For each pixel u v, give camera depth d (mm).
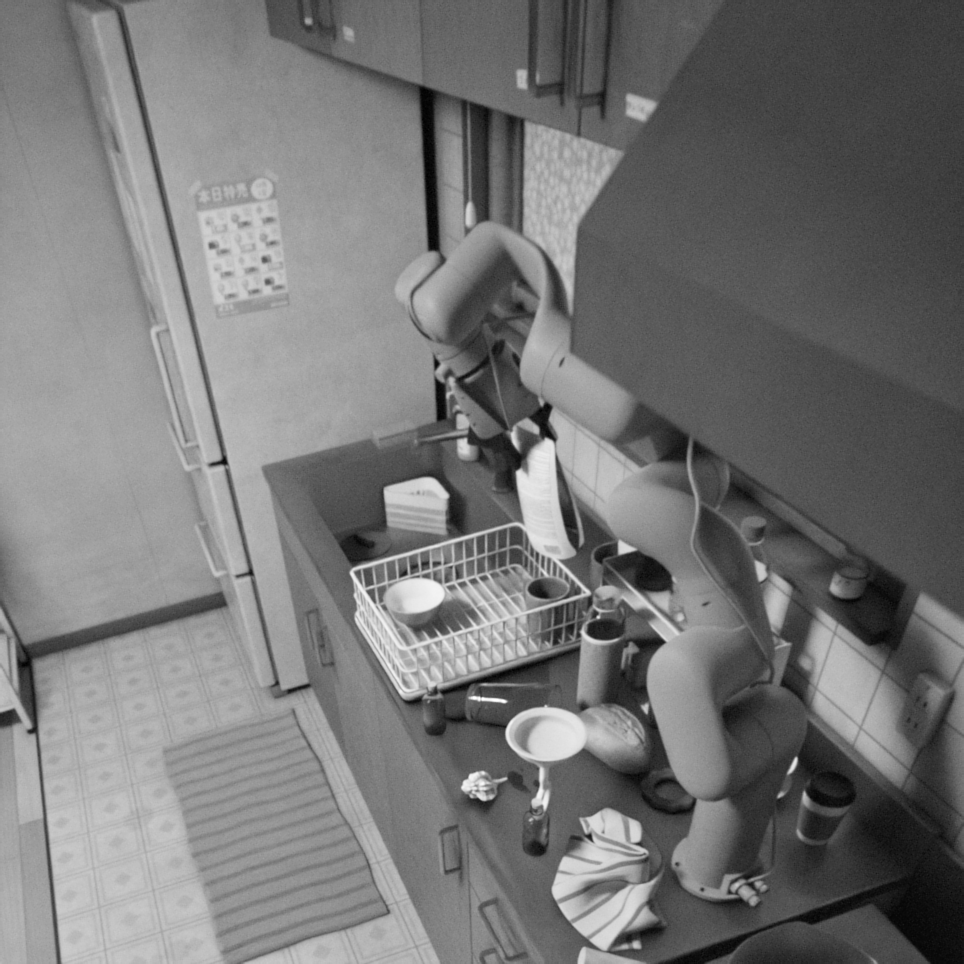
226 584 2940
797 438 397
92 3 1839
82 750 2861
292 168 1939
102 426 2784
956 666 1075
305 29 1444
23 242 2401
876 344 347
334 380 2278
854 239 366
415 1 1110
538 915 1250
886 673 1187
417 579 1719
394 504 2336
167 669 3114
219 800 2626
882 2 383
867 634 1164
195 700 2977
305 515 2110
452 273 1022
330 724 2641
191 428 2361
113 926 2352
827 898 1218
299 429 2336
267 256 2039
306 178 1960
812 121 397
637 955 1189
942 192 341
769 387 404
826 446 382
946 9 358
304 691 2947
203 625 3278
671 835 1324
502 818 1383
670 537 954
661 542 964
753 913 1215
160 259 1978
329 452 2327
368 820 2516
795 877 1248
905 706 1149
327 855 2432
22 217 2364
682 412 471
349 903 2307
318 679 2591
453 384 1199
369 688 1856
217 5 1721
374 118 1924
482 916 1349
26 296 2487
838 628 1248
